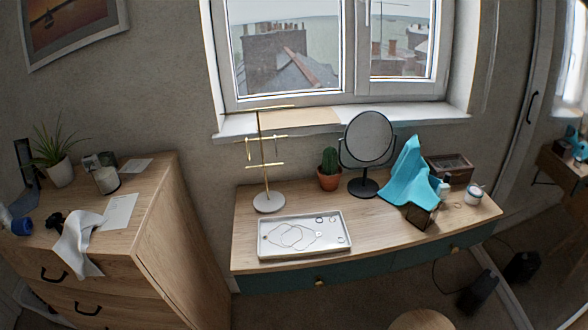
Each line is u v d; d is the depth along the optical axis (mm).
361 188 863
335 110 930
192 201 961
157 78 693
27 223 438
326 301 1254
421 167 806
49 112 661
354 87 936
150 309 592
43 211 537
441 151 974
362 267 690
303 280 687
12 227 405
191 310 715
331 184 852
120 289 529
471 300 955
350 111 916
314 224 746
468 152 999
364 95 947
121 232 487
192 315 712
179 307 633
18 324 779
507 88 834
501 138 983
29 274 501
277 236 714
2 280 802
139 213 543
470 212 716
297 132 822
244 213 811
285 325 1146
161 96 726
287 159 907
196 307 765
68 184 665
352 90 954
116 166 729
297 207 822
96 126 735
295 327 1133
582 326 376
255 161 897
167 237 665
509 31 687
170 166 736
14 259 456
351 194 856
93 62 616
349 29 823
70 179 672
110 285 518
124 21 556
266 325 1149
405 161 812
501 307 972
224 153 865
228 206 993
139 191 619
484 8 642
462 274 1246
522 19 652
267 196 829
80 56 593
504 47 728
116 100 703
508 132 969
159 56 657
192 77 711
